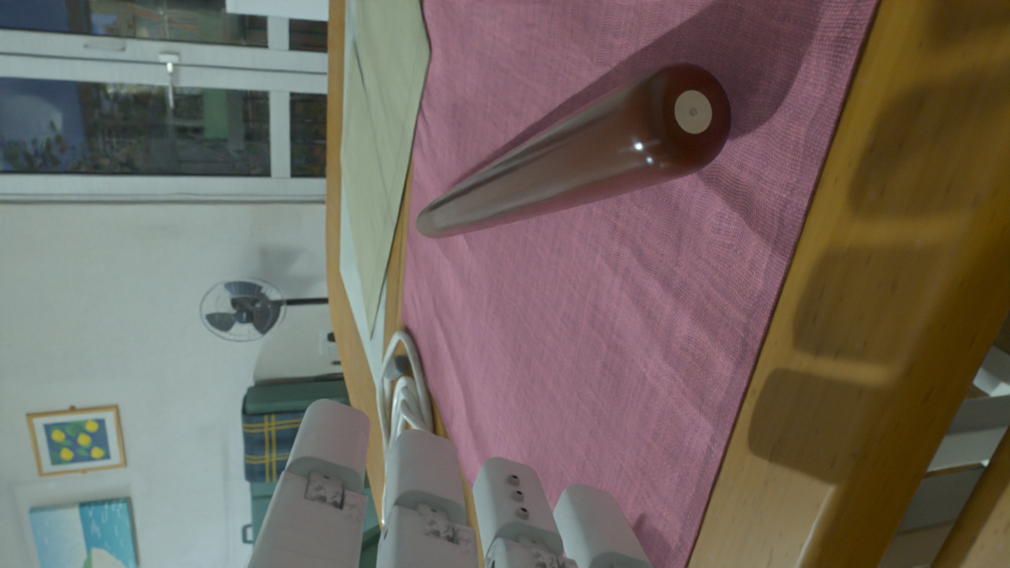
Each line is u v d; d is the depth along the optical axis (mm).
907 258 117
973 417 529
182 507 3639
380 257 539
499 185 224
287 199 3111
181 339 3212
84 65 2634
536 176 195
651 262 188
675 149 143
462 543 119
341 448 133
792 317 142
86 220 2849
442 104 368
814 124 133
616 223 204
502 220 247
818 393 137
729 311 159
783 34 139
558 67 236
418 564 109
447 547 116
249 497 3746
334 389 3407
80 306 3000
